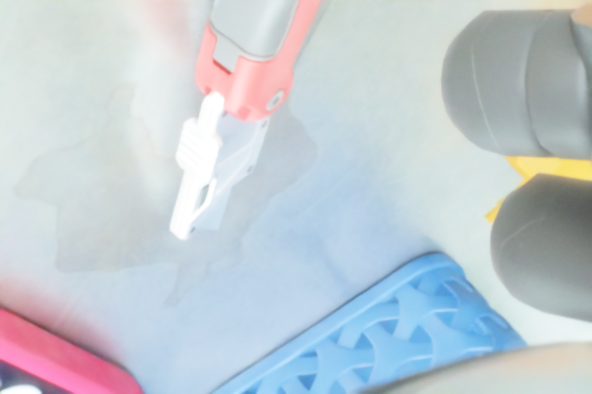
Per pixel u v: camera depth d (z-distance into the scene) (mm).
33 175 344
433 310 451
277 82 333
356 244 442
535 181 137
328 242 433
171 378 438
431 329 447
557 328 563
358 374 487
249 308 434
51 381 372
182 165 354
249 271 421
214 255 406
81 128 342
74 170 351
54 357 374
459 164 442
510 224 135
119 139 352
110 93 339
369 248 447
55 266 372
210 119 338
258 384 456
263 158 388
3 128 328
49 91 328
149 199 374
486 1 393
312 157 399
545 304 135
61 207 358
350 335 455
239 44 318
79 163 350
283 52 324
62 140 341
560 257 131
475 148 440
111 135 350
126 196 368
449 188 448
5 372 360
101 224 371
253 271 422
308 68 372
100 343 406
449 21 390
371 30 375
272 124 380
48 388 375
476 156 444
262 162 389
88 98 337
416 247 462
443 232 464
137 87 343
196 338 430
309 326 460
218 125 340
